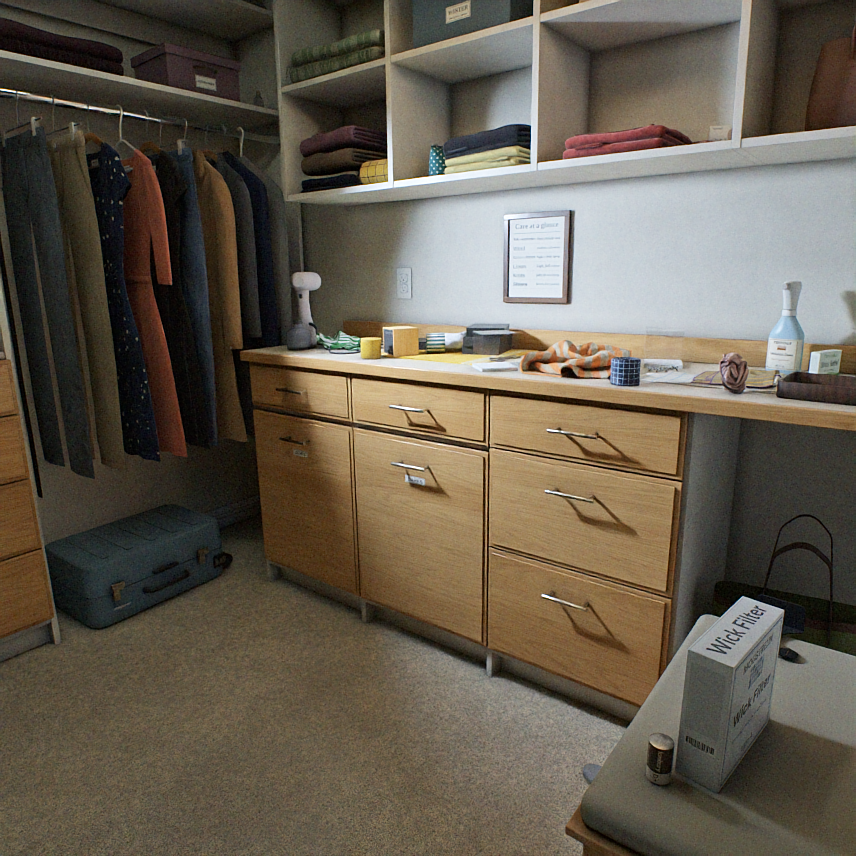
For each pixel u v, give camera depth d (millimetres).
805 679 1098
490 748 1582
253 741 1618
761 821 815
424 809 1403
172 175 2103
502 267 2157
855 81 1304
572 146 1642
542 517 1628
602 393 1446
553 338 2060
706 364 1765
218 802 1427
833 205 1553
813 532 1725
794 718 1003
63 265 1843
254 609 2264
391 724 1674
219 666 1934
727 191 1693
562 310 2054
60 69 1878
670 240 1807
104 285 1944
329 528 2156
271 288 2398
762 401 1269
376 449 1946
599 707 1713
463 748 1584
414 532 1916
